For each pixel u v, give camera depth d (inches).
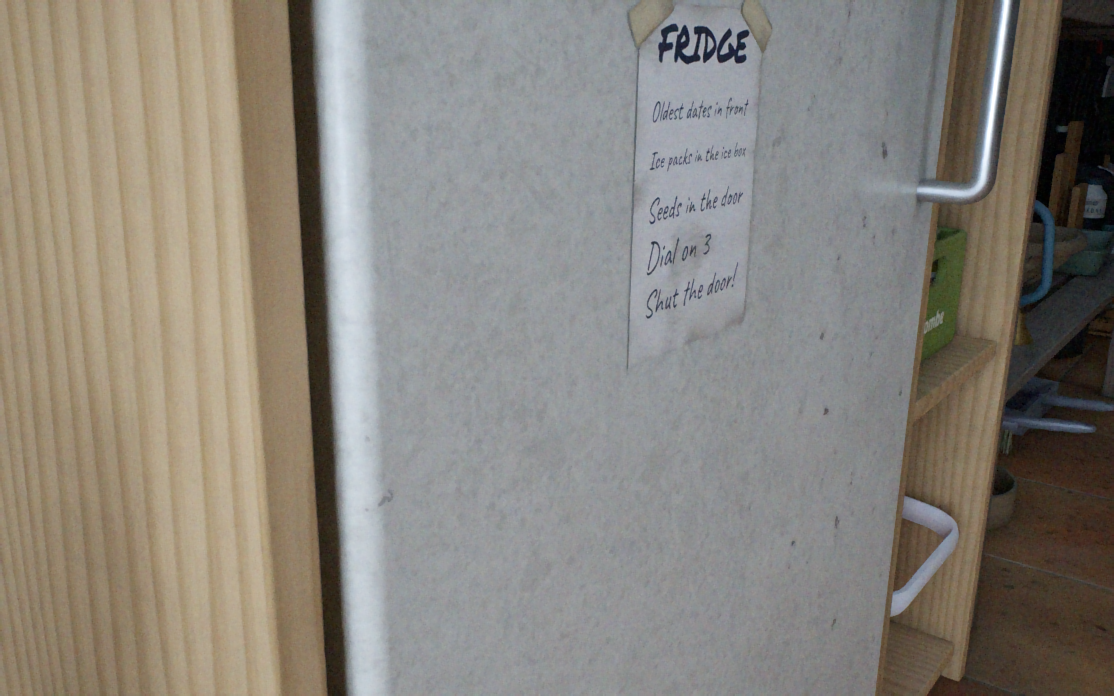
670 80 16.05
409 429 12.67
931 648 43.78
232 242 10.59
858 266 24.45
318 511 12.84
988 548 57.01
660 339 17.30
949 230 39.14
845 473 26.45
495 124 12.93
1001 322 40.15
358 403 12.05
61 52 11.80
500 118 12.99
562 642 16.57
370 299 11.76
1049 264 55.51
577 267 14.98
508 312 13.85
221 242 10.71
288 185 10.79
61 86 11.97
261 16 10.14
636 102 15.44
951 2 26.41
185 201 10.94
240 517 11.65
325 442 12.44
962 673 44.74
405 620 13.28
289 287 11.05
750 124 18.53
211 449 11.71
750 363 20.49
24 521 15.31
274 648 11.87
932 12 25.38
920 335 30.42
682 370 18.21
